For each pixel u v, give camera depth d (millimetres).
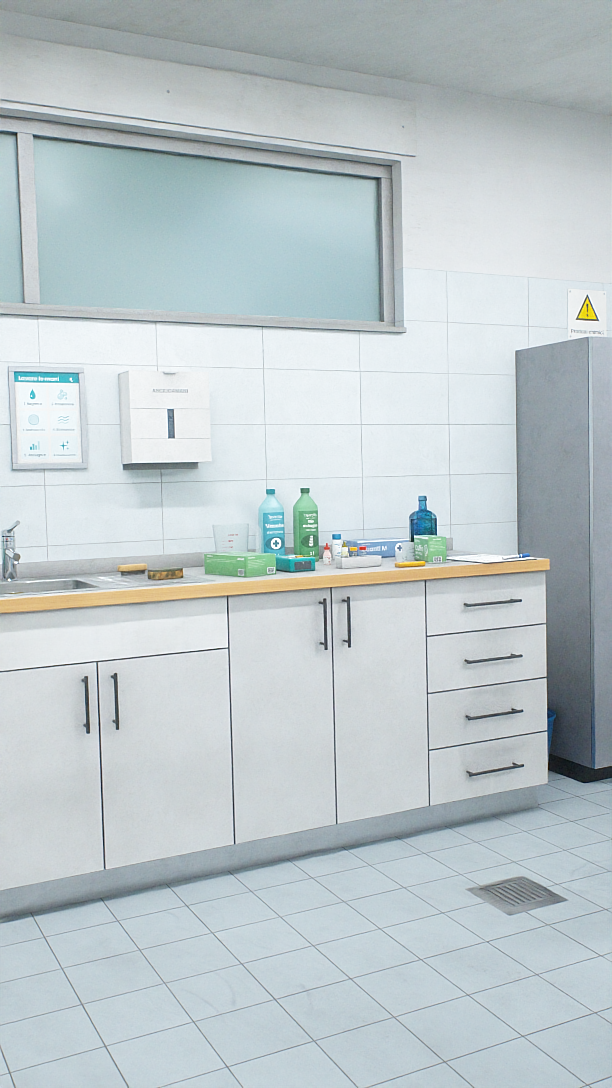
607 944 2629
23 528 3367
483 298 4135
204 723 3058
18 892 2896
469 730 3489
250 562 3195
